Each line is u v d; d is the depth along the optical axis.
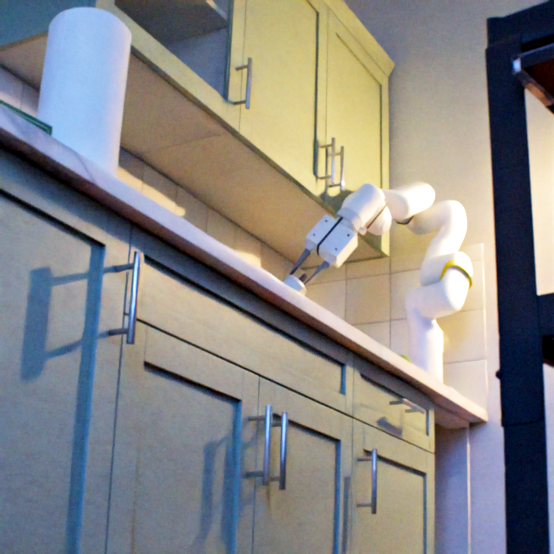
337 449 2.065
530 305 1.140
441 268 2.847
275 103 2.621
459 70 3.267
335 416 2.058
